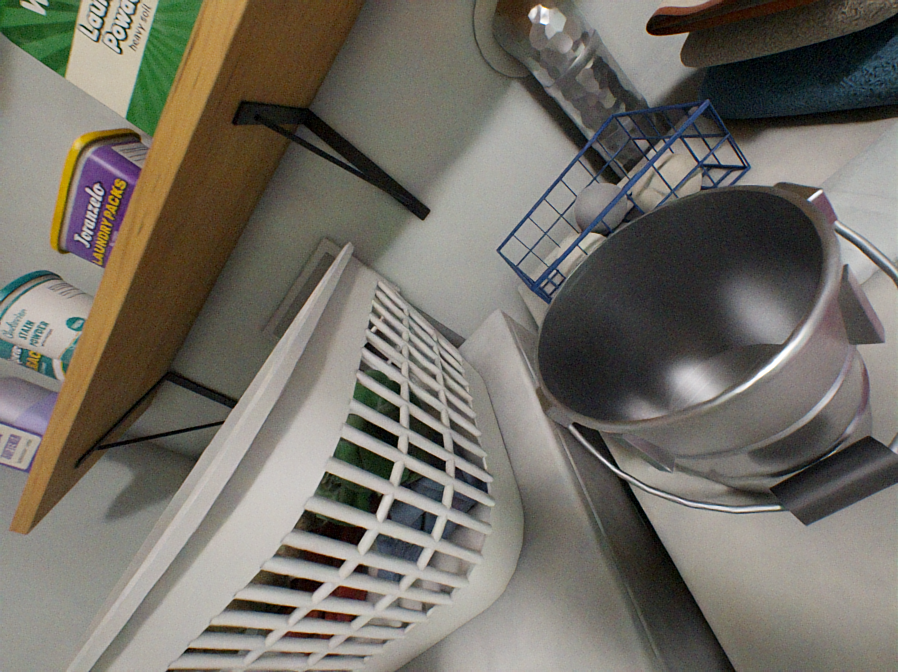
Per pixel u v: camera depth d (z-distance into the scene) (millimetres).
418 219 636
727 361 265
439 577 261
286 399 207
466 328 764
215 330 725
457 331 767
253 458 187
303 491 198
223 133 342
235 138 372
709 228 205
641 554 315
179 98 283
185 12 362
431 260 678
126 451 829
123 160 418
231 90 308
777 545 198
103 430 592
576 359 249
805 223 146
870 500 180
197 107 287
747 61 362
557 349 243
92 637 205
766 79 341
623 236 233
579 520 298
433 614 294
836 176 260
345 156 570
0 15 350
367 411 245
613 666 227
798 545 192
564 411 187
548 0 437
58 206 421
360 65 516
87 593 640
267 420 196
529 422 408
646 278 248
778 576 191
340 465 211
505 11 464
